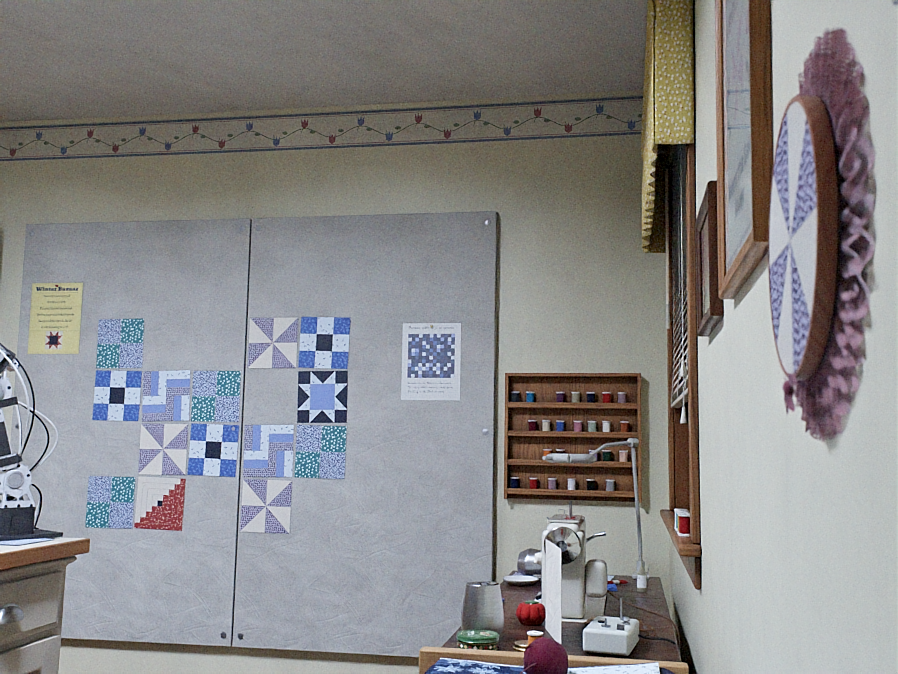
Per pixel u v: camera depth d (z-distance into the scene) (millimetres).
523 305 3310
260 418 3400
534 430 3213
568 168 3338
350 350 3367
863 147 534
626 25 2826
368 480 3298
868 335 535
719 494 1402
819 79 621
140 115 3683
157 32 2936
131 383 3510
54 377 3574
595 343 3247
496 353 3308
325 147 3522
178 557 3396
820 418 668
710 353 1537
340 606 3264
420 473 3266
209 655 3375
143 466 3461
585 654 1763
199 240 3529
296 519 3330
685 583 2257
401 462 3283
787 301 673
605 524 3169
